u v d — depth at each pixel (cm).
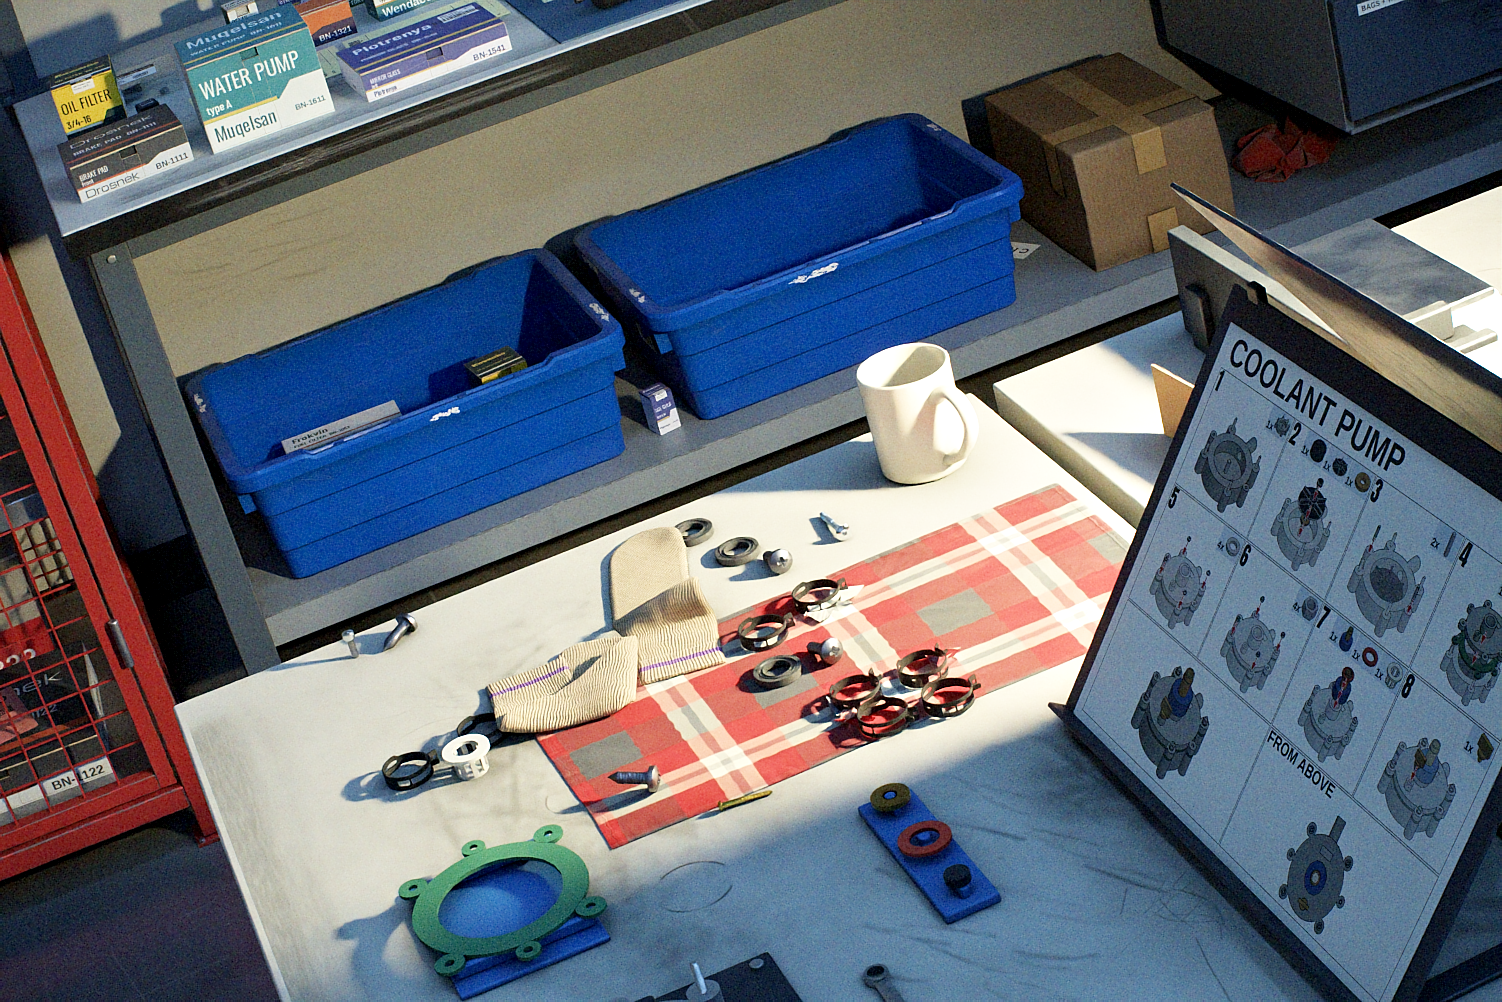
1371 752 161.3
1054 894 176.4
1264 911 166.3
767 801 193.9
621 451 397.7
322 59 366.5
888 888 181.4
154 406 347.3
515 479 393.2
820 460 237.4
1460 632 156.2
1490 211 249.0
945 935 175.5
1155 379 223.9
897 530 223.4
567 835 196.1
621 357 392.6
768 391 401.9
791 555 221.6
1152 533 187.0
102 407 421.6
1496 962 158.5
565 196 435.1
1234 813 172.3
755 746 200.3
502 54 348.0
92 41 398.8
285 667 228.0
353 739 215.0
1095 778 186.6
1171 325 243.9
